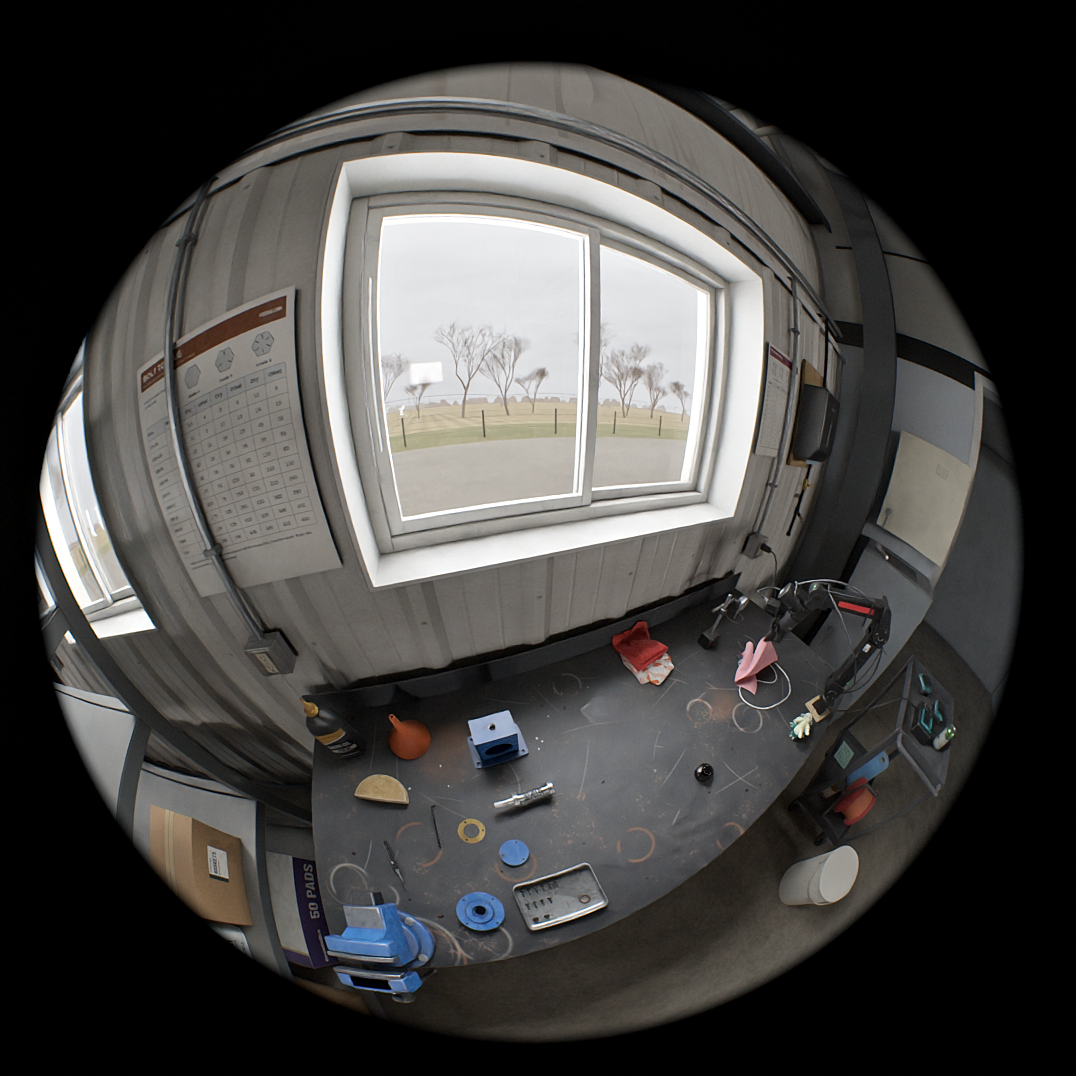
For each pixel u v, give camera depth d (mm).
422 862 343
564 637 900
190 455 260
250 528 385
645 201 278
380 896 217
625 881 306
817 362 716
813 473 1125
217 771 279
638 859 349
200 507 311
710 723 634
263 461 348
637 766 562
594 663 872
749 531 1072
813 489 1262
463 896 283
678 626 997
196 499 294
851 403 908
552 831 434
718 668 803
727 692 714
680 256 480
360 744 556
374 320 408
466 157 160
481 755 561
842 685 465
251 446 325
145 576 273
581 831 429
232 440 300
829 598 498
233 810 284
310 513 430
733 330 650
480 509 720
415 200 256
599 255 458
